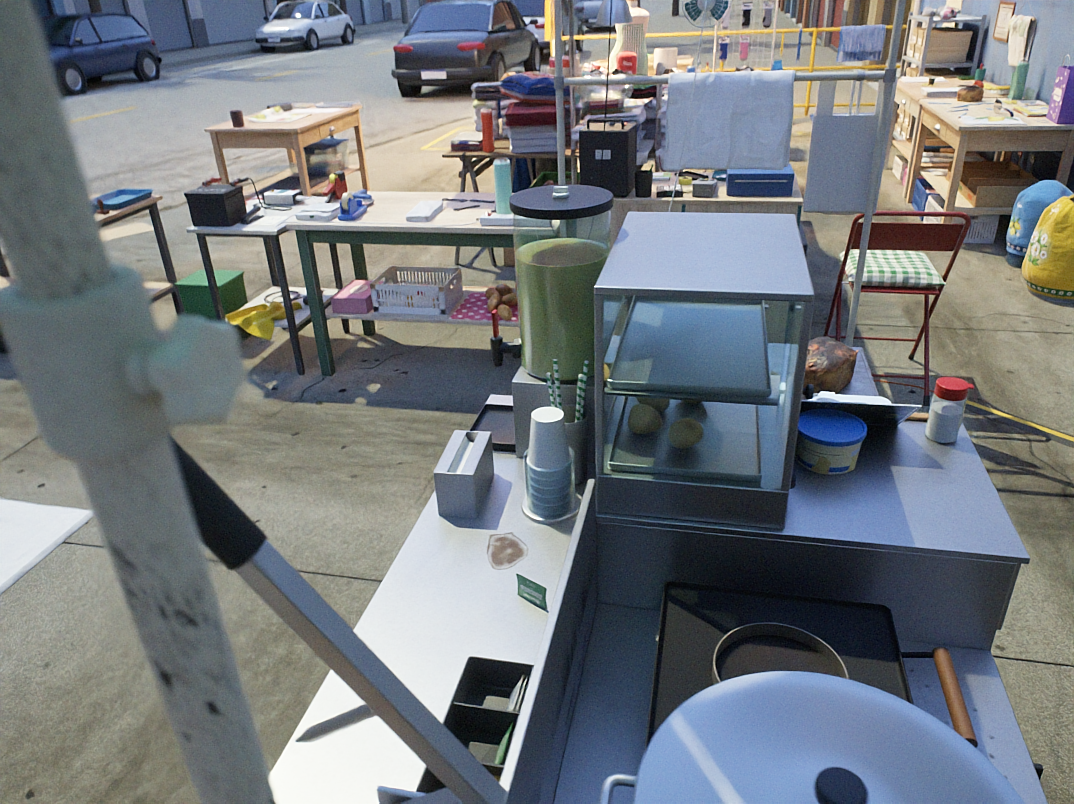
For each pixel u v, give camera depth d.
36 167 0.234
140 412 0.269
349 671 0.550
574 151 4.787
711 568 1.257
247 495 2.932
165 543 0.297
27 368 0.253
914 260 3.319
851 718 0.695
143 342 0.265
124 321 0.257
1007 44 6.207
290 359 4.008
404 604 1.126
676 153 2.963
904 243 3.123
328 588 2.455
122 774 1.896
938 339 3.883
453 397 3.560
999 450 2.981
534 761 0.876
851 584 1.213
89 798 1.842
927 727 0.691
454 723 0.921
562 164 3.092
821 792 0.592
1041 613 2.231
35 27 0.227
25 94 0.226
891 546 1.167
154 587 0.302
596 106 4.683
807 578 1.226
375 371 3.838
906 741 0.672
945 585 1.177
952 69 7.693
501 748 0.874
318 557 2.592
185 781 1.871
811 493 1.288
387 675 0.565
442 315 3.636
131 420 0.267
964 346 3.800
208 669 0.328
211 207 3.530
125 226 6.503
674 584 1.240
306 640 0.545
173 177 8.249
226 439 3.311
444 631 1.076
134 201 4.053
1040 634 2.162
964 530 1.187
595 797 1.023
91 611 2.409
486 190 7.113
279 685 2.119
